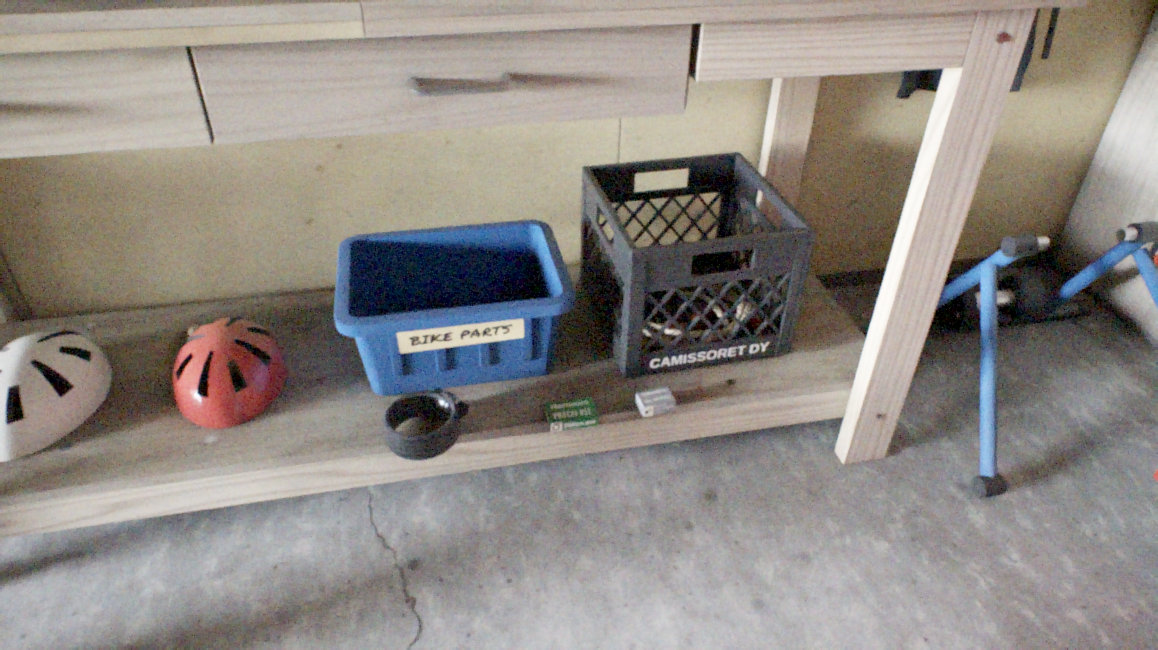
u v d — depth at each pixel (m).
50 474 1.246
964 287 1.635
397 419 1.332
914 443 1.593
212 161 1.515
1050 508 1.463
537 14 0.879
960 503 1.469
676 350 1.434
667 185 1.759
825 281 2.026
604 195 1.442
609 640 1.231
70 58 0.849
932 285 1.315
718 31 0.985
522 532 1.396
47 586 1.290
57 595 1.277
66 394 1.314
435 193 1.652
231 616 1.252
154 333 1.544
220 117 0.917
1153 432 1.632
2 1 0.807
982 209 1.994
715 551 1.371
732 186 1.638
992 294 1.531
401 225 1.677
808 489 1.489
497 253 1.560
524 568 1.335
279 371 1.414
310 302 1.638
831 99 1.723
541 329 1.381
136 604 1.266
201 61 0.878
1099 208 1.974
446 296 1.583
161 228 1.570
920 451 1.575
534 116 0.998
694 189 1.626
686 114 1.670
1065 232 2.087
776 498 1.470
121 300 1.640
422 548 1.364
